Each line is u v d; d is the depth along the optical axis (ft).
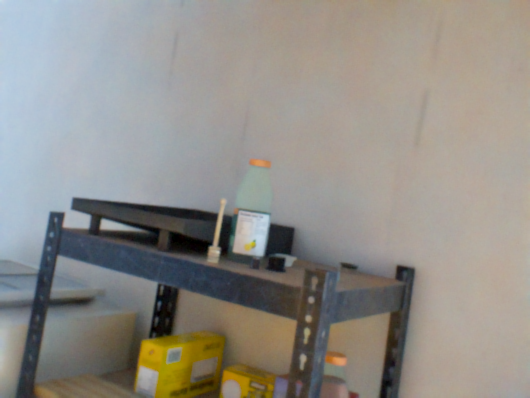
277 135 4.942
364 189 4.506
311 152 4.768
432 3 4.460
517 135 4.034
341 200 4.583
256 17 5.219
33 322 4.101
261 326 4.758
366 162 4.530
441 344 4.075
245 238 3.807
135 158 5.660
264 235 3.858
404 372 4.168
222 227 3.955
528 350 3.813
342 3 4.828
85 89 6.125
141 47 5.831
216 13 5.441
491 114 4.136
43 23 6.600
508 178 4.022
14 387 4.187
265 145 4.985
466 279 4.058
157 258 3.677
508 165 4.034
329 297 3.159
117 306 5.205
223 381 4.351
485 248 4.028
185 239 4.497
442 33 4.389
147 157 5.590
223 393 4.336
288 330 4.640
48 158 6.243
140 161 5.624
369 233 4.437
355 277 4.013
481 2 4.283
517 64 4.101
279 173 4.881
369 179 4.498
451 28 4.362
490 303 3.963
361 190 4.517
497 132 4.100
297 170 4.805
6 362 4.119
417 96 4.412
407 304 4.154
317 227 4.648
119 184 5.710
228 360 4.858
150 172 5.545
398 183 4.385
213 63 5.374
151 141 5.594
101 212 3.986
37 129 6.393
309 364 3.086
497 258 3.982
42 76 6.479
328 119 4.737
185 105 5.460
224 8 5.405
